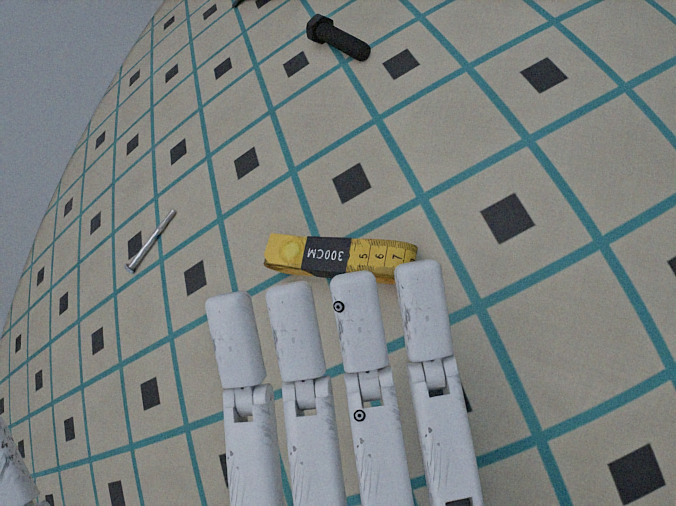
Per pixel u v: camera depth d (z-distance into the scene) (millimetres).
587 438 146
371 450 98
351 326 106
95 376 319
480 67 230
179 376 269
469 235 203
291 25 338
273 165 287
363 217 237
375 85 266
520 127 206
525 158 200
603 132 182
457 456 94
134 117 431
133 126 424
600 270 166
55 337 375
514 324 179
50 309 399
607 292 161
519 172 199
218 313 109
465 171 215
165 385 273
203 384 256
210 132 340
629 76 181
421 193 224
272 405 115
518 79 215
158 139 383
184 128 364
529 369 169
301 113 291
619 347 152
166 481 246
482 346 183
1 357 448
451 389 102
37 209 477
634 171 169
